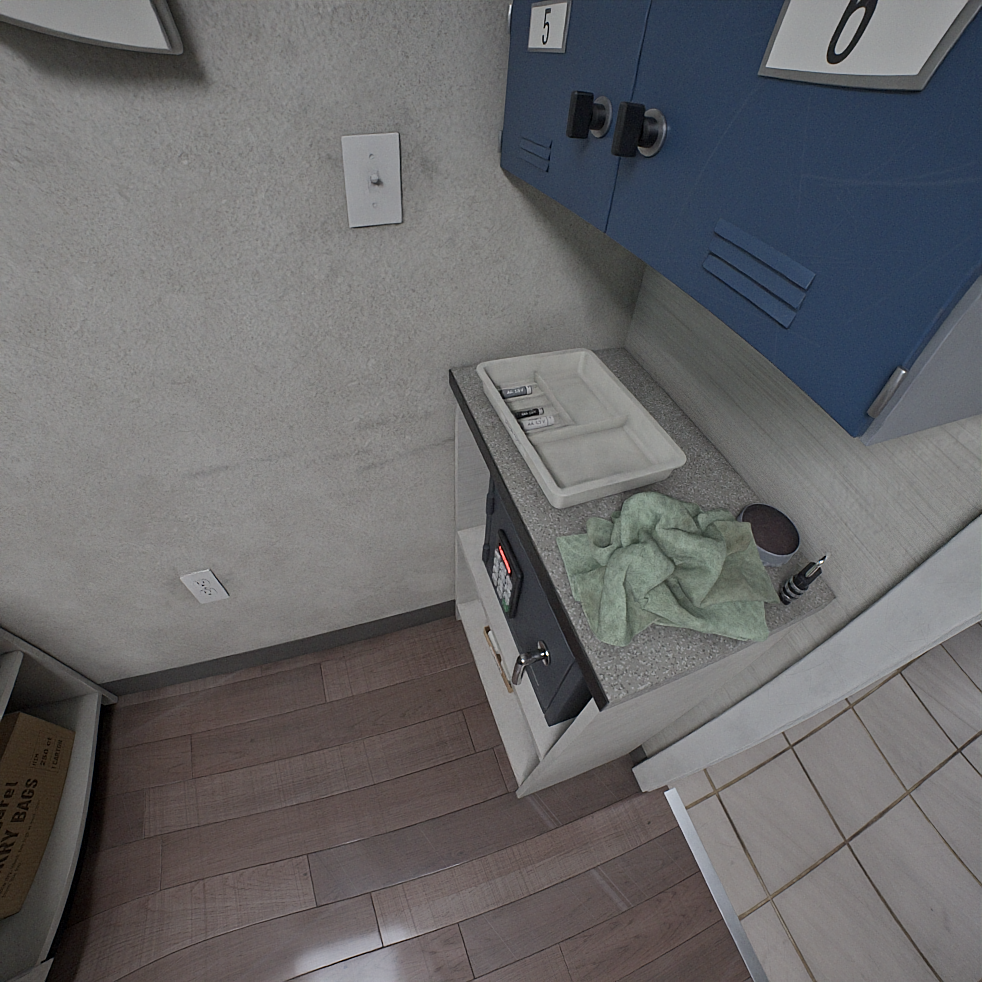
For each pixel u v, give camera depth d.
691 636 0.474
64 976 0.779
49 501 0.644
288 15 0.356
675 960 0.865
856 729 1.242
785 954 0.873
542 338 0.785
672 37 0.235
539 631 0.734
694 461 0.656
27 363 0.489
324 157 0.470
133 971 0.785
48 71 0.334
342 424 0.774
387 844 1.010
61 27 0.303
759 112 0.201
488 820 1.068
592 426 0.661
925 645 0.399
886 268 0.169
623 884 0.977
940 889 0.965
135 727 1.104
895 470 0.420
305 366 0.670
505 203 0.589
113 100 0.356
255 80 0.385
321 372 0.688
